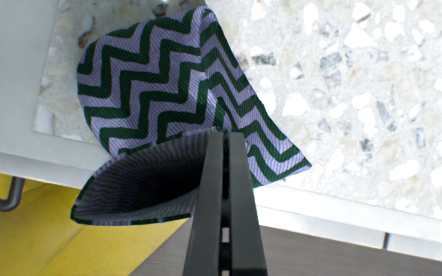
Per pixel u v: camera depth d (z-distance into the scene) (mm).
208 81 228
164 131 227
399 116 253
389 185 252
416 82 255
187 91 225
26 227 525
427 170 256
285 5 241
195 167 166
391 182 253
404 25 253
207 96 226
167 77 220
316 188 245
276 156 210
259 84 239
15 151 220
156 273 1119
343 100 247
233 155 93
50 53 221
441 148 258
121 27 227
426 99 256
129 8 228
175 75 220
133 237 1097
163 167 148
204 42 214
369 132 250
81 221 119
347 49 248
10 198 280
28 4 221
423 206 256
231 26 237
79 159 225
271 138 205
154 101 225
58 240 628
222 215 77
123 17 227
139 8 229
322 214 247
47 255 579
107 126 223
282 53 241
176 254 1127
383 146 252
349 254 1205
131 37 207
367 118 250
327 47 246
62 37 222
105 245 1086
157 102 225
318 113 245
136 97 223
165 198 189
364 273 1213
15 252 467
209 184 74
